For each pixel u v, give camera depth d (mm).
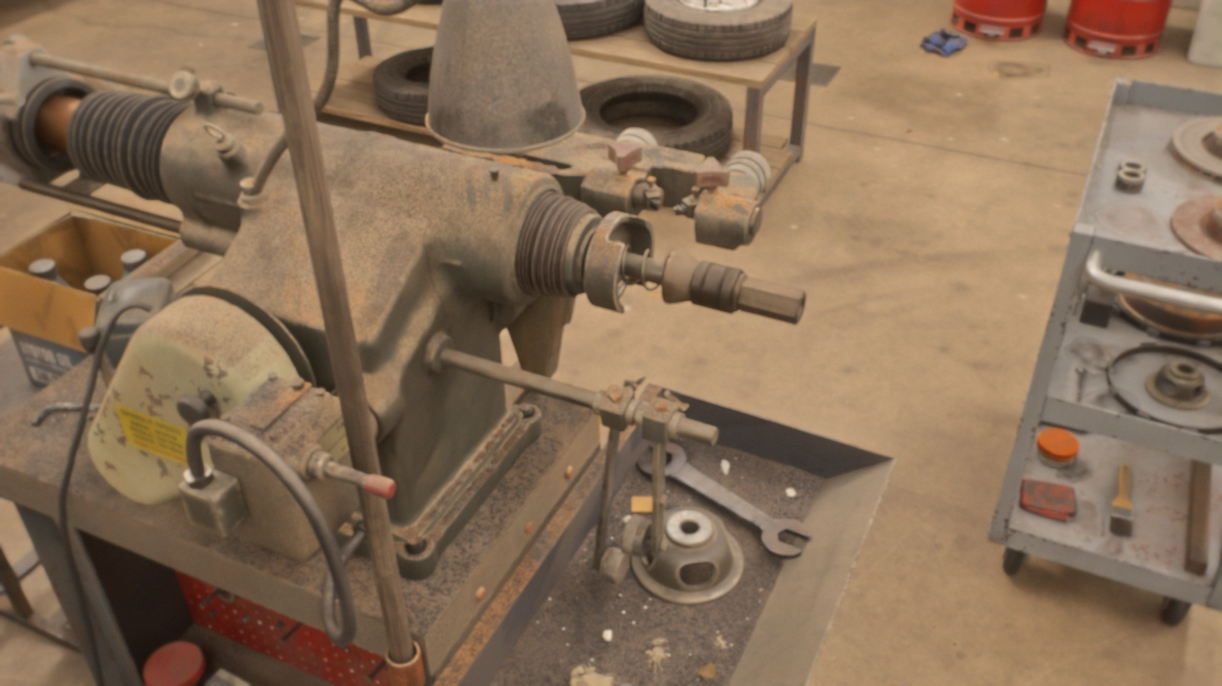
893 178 3448
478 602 1330
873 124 3749
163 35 4463
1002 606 2110
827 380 2659
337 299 923
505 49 971
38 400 1553
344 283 923
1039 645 2037
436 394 1259
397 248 1177
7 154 1463
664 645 1389
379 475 1053
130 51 4334
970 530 2267
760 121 3017
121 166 1373
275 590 1310
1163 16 4090
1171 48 4239
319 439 1028
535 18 975
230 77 4123
